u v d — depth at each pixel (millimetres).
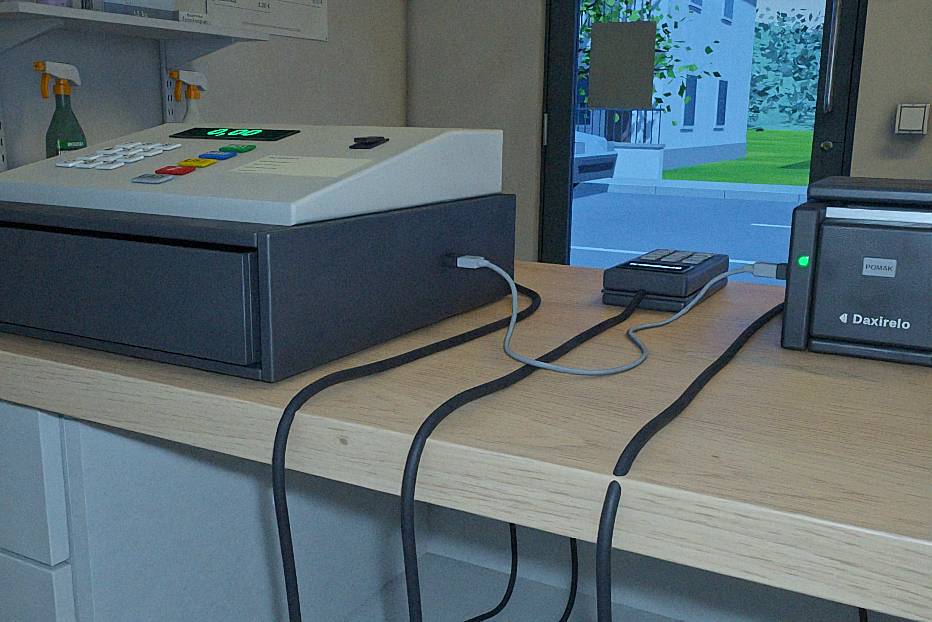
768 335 751
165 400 593
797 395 589
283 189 631
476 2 2968
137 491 778
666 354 686
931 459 481
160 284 601
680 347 707
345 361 653
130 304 617
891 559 395
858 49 2506
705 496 431
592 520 461
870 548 399
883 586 399
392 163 693
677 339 733
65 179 719
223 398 568
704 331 762
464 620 1084
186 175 696
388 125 3075
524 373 613
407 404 558
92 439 730
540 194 3030
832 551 407
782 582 420
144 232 612
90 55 2012
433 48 3072
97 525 744
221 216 628
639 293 829
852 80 2527
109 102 2071
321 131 810
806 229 681
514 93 2963
